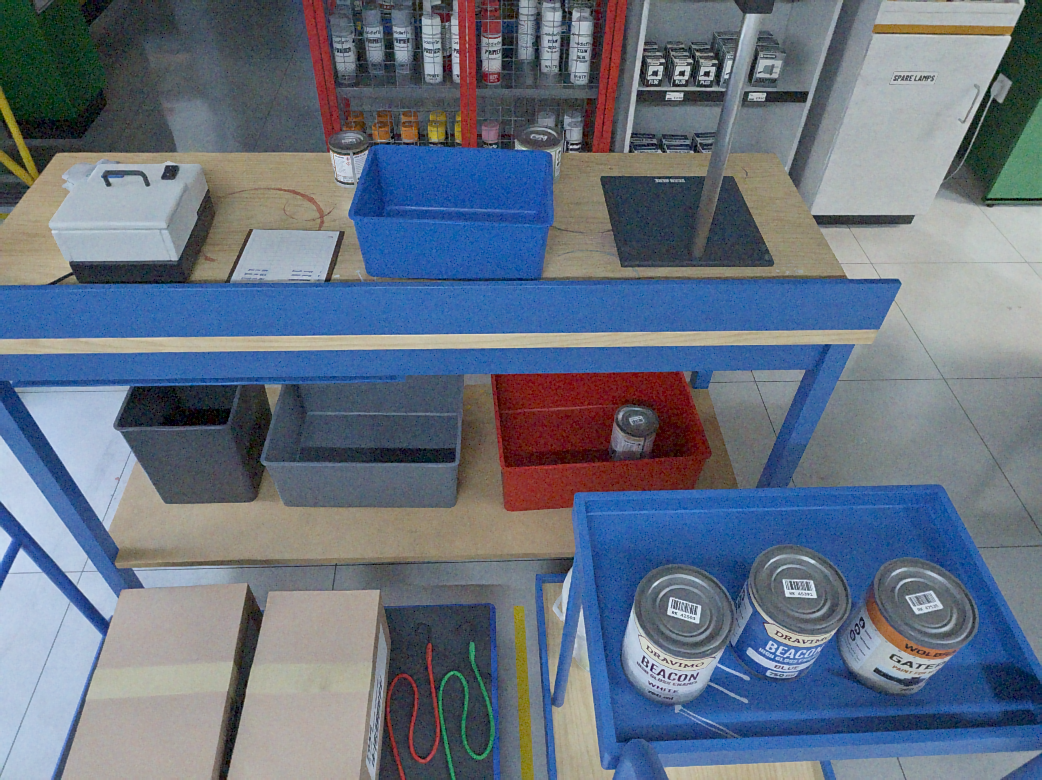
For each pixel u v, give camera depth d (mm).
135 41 3970
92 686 1190
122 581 1582
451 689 1432
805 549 798
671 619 741
